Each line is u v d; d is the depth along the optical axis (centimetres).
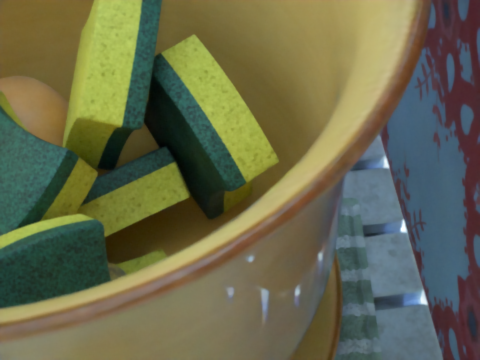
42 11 52.8
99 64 42.3
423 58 50.7
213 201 50.0
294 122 49.1
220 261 26.7
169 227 54.9
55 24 53.6
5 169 44.4
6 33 53.3
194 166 48.1
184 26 52.0
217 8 49.6
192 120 44.5
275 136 51.4
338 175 28.3
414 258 58.2
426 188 53.2
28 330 25.6
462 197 46.6
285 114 49.8
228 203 51.8
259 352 38.2
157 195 48.5
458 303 49.5
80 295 27.0
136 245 54.2
